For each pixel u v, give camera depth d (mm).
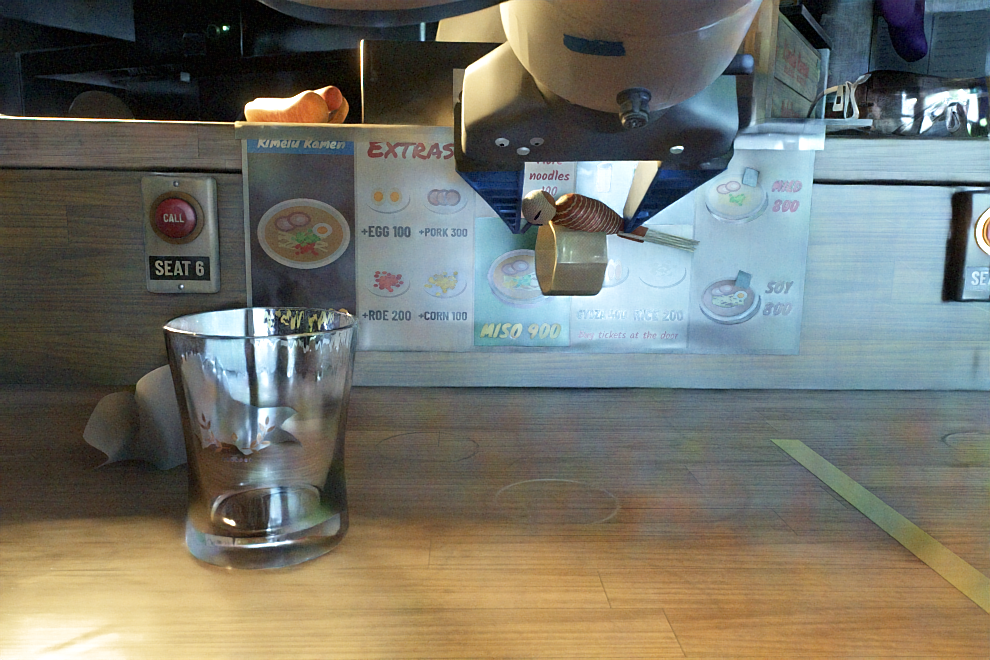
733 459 472
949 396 634
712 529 372
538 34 255
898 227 628
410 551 344
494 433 514
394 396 603
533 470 447
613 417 556
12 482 417
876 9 3576
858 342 642
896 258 632
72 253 606
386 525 370
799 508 399
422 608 297
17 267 606
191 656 265
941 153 616
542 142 346
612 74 254
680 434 519
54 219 601
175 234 586
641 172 431
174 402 437
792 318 630
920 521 386
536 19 249
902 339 643
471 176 401
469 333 622
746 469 455
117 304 613
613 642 277
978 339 645
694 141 348
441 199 604
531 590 312
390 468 446
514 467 451
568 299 621
